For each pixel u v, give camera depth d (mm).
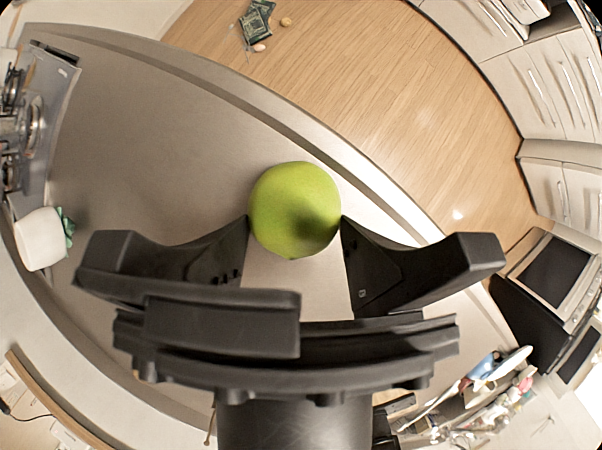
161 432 245
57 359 179
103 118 145
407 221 181
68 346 228
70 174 164
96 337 278
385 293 79
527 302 743
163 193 178
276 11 670
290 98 863
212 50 751
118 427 183
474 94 772
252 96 146
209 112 154
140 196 179
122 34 103
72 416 116
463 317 234
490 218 1038
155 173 171
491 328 252
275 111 151
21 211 167
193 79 140
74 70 102
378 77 807
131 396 271
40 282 243
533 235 974
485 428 350
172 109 151
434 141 905
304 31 724
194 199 181
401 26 668
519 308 837
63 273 223
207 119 156
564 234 867
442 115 849
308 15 681
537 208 902
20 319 137
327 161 168
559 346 383
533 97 446
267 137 163
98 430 141
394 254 72
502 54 419
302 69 808
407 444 502
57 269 221
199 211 185
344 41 740
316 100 865
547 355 480
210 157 168
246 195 180
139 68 130
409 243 193
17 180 142
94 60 112
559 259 635
